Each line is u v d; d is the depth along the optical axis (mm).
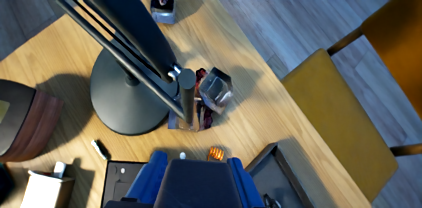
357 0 1372
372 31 522
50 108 260
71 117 281
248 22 1233
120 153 276
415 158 1123
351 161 594
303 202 281
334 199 290
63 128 277
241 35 343
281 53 1202
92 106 288
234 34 342
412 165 1110
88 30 222
